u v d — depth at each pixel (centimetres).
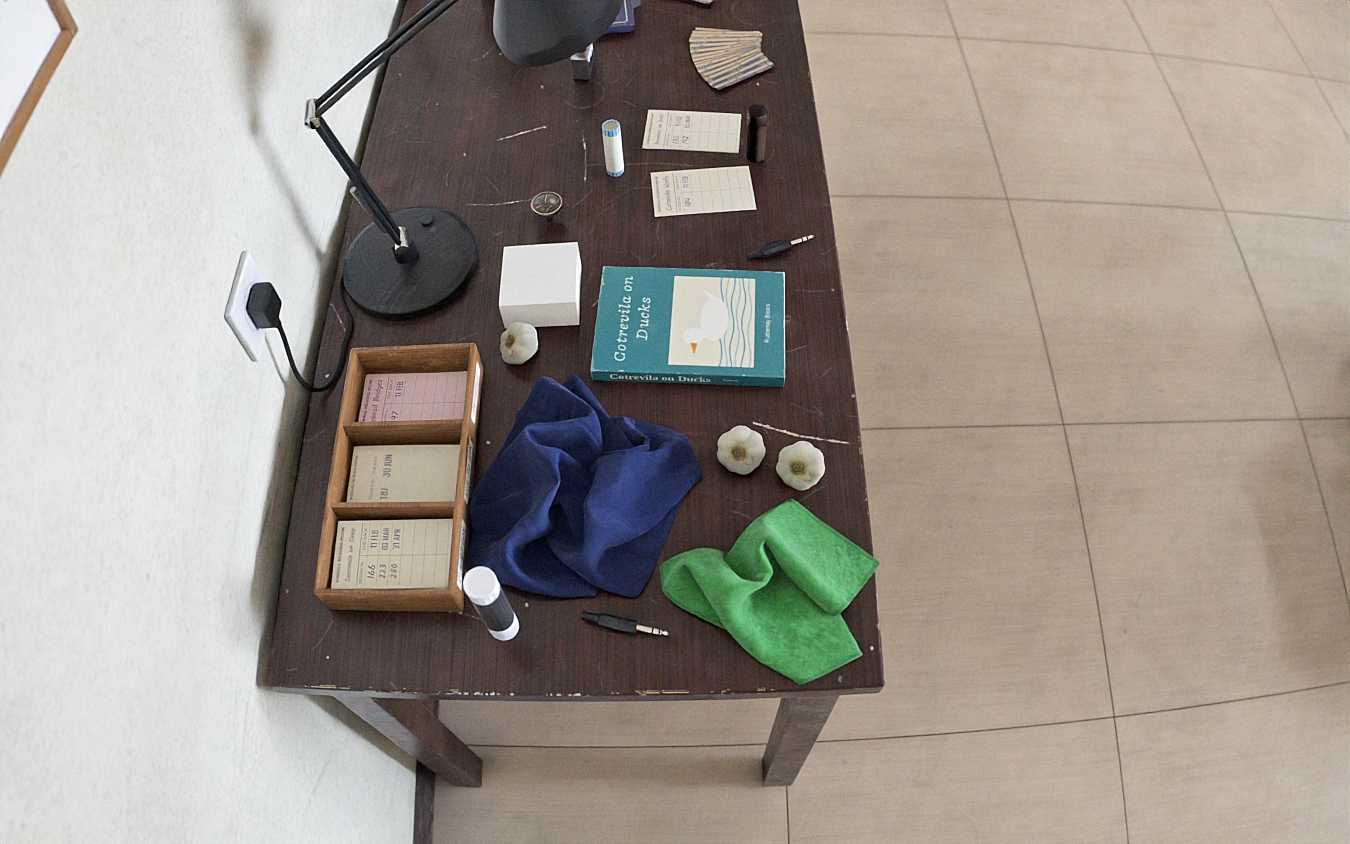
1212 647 168.9
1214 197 223.2
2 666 54.2
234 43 90.6
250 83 95.6
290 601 100.0
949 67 245.0
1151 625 171.9
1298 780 154.7
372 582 97.9
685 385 111.4
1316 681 163.7
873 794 159.9
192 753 80.5
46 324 61.4
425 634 98.2
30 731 56.4
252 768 93.1
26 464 58.8
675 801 160.6
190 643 82.5
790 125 130.9
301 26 108.7
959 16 256.0
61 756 59.8
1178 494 184.6
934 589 177.4
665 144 129.4
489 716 168.3
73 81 62.3
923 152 229.5
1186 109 239.1
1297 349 200.9
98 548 68.1
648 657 96.7
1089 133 233.4
